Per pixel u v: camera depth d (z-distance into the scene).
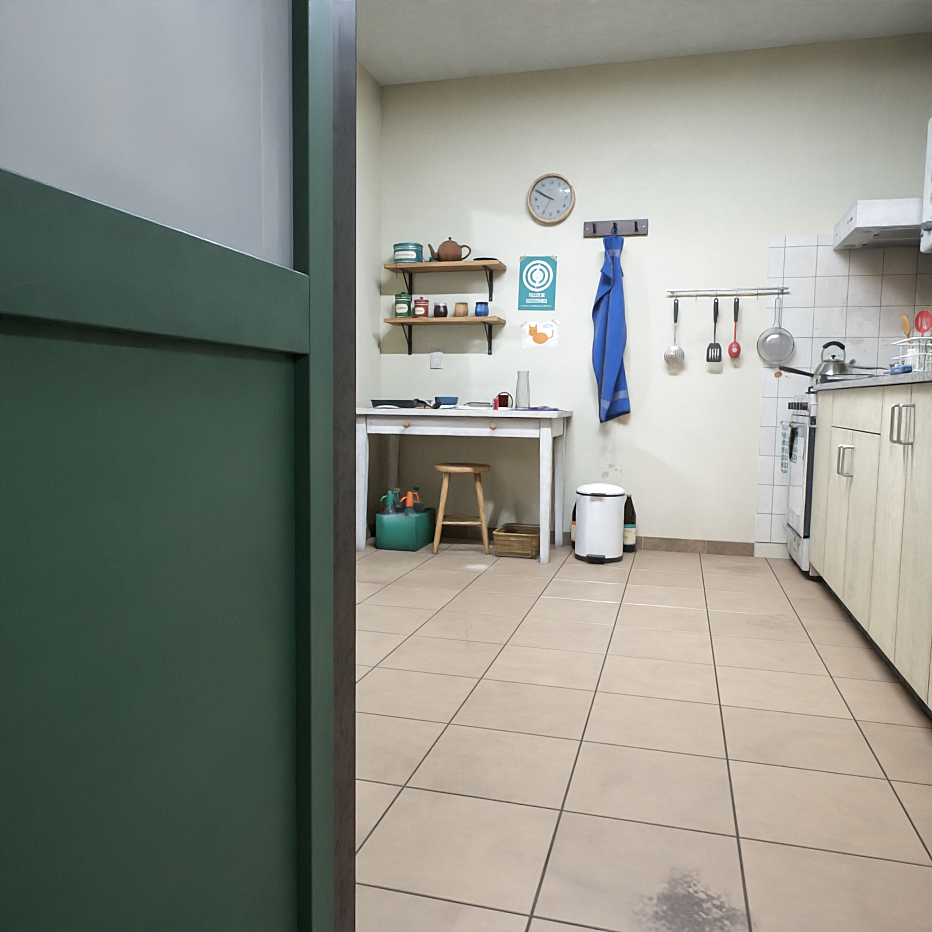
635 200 4.166
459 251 4.297
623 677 2.314
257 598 0.751
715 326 4.057
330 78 0.827
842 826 1.515
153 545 0.594
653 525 4.282
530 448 4.428
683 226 4.113
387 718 1.996
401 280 4.547
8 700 0.466
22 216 0.441
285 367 0.790
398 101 4.464
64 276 0.473
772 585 3.505
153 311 0.556
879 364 3.917
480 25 3.742
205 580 0.664
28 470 0.474
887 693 2.215
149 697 0.596
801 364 4.012
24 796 0.480
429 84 4.408
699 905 1.269
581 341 4.302
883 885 1.331
